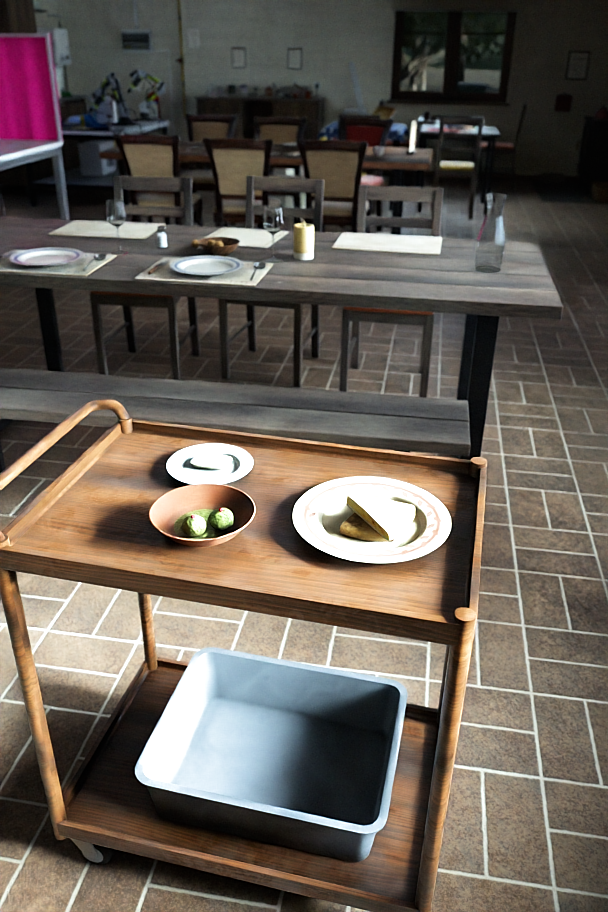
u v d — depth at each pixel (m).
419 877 1.304
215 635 2.171
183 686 1.651
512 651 2.127
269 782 1.587
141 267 2.757
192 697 1.694
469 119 6.960
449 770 1.165
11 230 3.273
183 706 1.647
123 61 9.673
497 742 1.847
